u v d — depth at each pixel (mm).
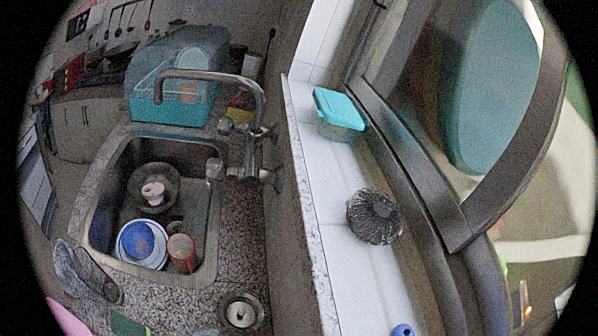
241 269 441
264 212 571
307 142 336
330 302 172
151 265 477
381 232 214
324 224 234
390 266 217
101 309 202
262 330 355
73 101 745
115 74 895
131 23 971
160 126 668
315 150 327
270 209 496
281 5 1253
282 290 333
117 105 967
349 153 351
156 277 347
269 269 443
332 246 217
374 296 186
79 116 869
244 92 1021
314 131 366
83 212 333
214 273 410
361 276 200
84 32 511
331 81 533
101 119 986
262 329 357
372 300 182
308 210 242
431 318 176
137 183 613
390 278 206
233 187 597
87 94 791
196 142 673
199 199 715
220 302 370
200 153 702
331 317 161
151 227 556
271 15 1299
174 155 684
